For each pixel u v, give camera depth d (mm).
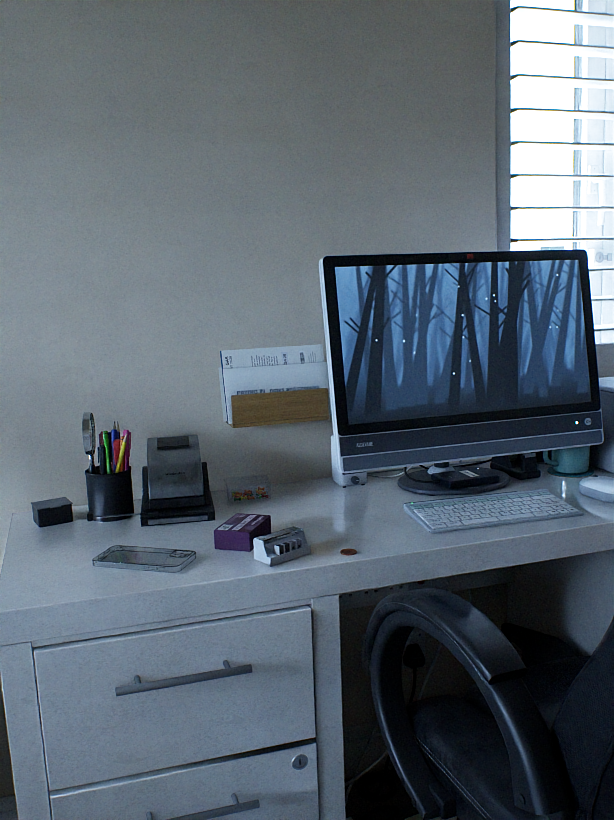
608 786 788
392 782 1815
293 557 1228
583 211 2088
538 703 1184
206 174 1562
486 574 1830
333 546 1282
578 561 1609
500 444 1526
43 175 1473
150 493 1432
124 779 1163
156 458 1476
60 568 1223
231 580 1161
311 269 1654
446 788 1088
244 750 1204
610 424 1640
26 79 1440
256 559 1224
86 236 1513
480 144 1725
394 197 1684
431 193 1708
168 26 1499
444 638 961
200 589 1148
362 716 1853
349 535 1332
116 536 1368
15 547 1327
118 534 1378
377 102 1642
